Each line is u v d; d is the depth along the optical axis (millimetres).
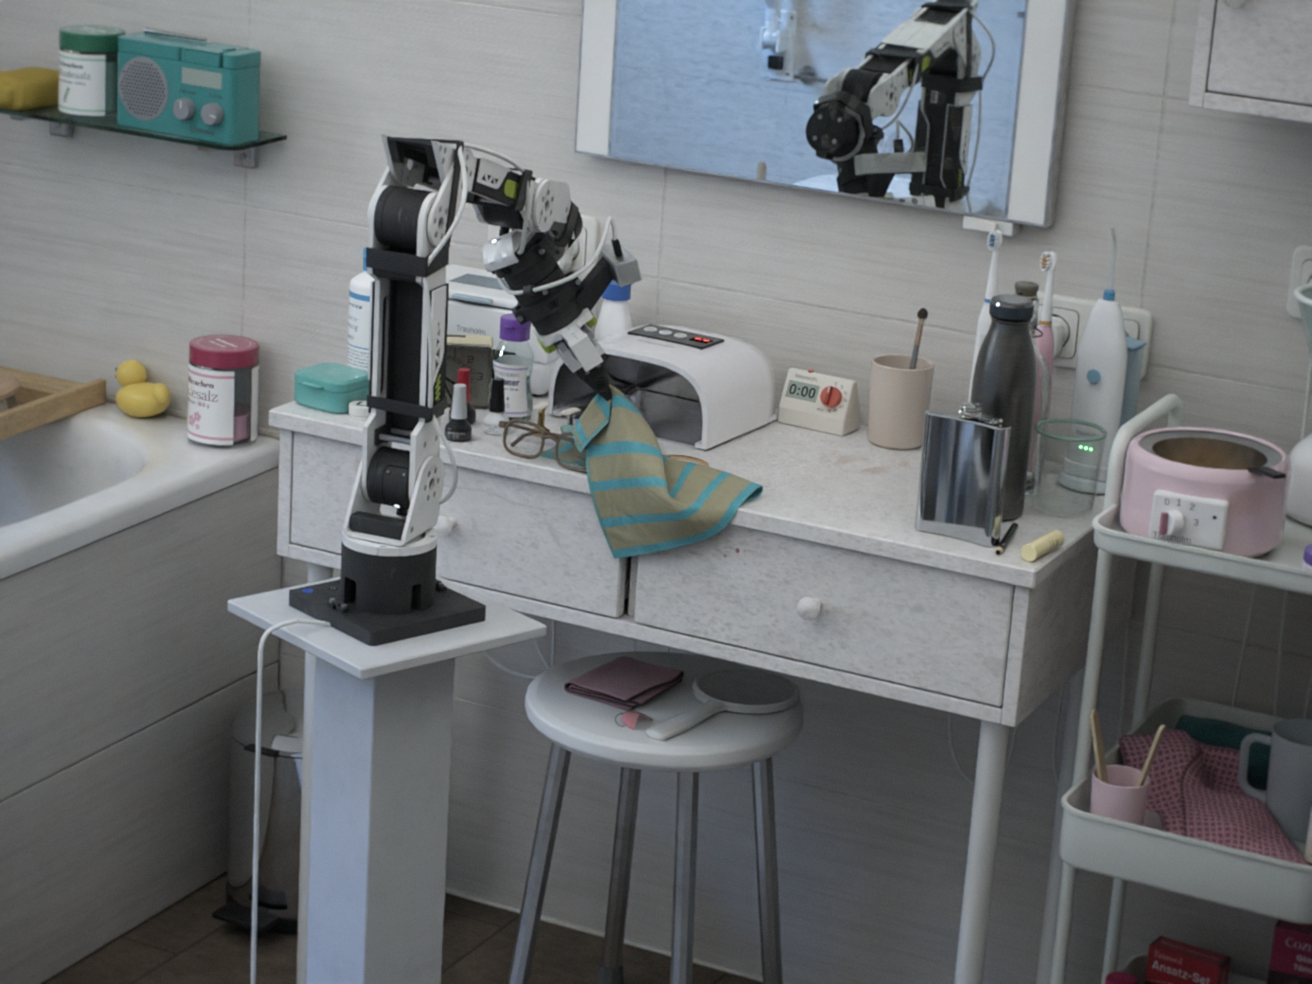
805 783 3649
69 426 3918
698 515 3103
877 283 3443
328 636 2864
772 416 3424
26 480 3964
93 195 3929
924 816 3583
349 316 3435
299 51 3728
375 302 2863
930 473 3045
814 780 3641
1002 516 3111
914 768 3574
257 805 2905
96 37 3741
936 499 3050
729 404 3322
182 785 3810
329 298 3797
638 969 3755
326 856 2998
